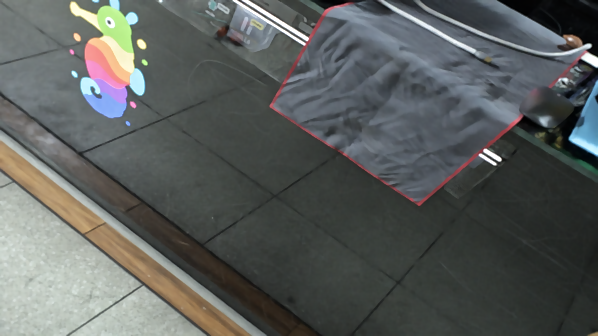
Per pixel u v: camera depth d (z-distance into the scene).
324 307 1.148
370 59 0.703
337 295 1.094
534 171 0.683
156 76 1.007
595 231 0.684
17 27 1.184
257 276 1.231
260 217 1.086
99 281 1.339
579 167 0.634
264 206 1.056
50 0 1.055
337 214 0.947
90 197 1.494
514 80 0.731
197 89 0.962
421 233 0.858
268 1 0.797
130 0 0.924
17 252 1.324
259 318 1.347
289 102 0.828
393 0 0.791
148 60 0.992
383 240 0.919
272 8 0.801
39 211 1.423
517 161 0.688
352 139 0.804
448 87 0.666
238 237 1.178
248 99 0.903
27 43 1.200
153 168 1.210
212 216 1.188
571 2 1.485
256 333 1.368
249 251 1.186
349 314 1.110
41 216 1.415
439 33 0.748
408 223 0.862
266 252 1.149
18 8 1.137
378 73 0.708
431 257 0.877
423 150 0.739
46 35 1.137
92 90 1.162
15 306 1.232
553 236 0.723
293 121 0.847
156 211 1.322
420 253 0.886
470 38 0.783
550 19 1.553
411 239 0.879
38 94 1.312
